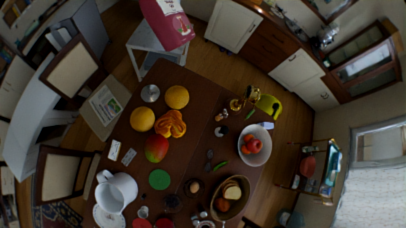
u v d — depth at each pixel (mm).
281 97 1895
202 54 1689
